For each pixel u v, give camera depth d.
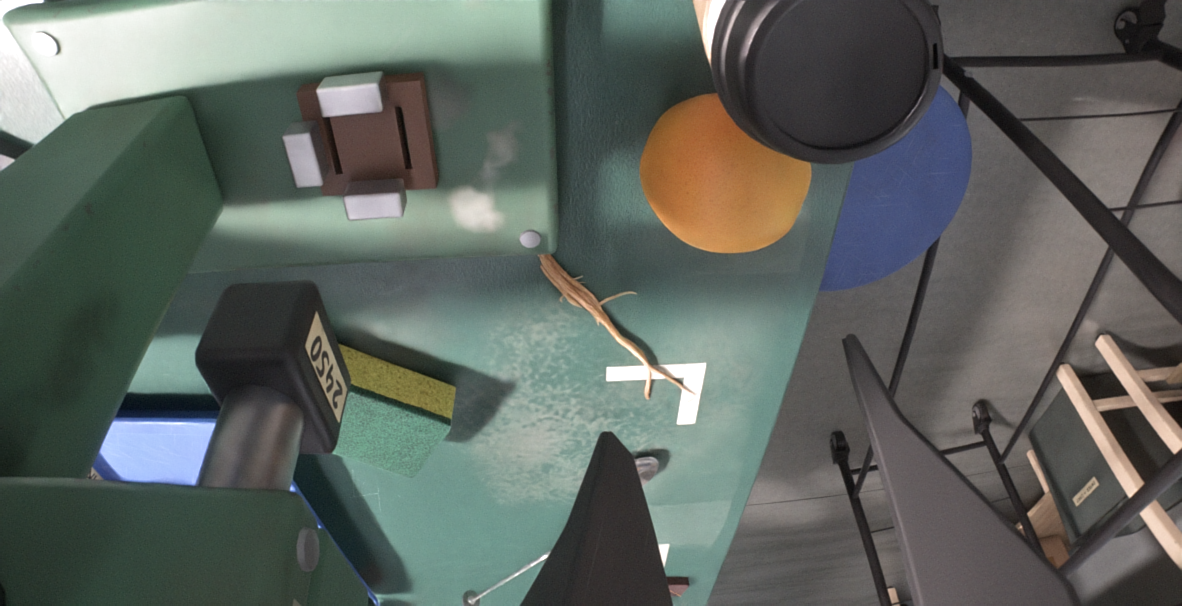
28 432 0.139
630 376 0.394
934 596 0.079
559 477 0.468
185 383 0.378
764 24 0.146
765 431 0.446
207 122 0.238
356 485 0.465
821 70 0.156
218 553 0.091
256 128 0.244
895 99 0.161
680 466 0.469
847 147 0.171
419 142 0.248
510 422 0.419
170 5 0.202
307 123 0.234
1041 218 1.295
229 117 0.238
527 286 0.340
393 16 0.219
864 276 0.760
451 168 0.266
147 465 0.440
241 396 0.139
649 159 0.248
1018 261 1.384
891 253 0.738
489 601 0.630
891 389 1.330
